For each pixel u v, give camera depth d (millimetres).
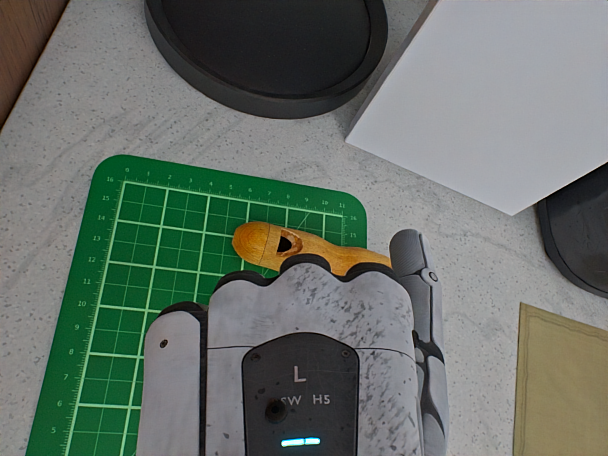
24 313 256
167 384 121
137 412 252
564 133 281
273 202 316
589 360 342
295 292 138
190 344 128
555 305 353
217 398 115
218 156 319
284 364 121
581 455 315
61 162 289
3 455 232
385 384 117
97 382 251
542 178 321
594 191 321
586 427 323
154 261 281
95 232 278
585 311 358
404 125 316
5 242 265
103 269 272
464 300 333
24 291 259
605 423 328
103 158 297
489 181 341
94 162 295
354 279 144
